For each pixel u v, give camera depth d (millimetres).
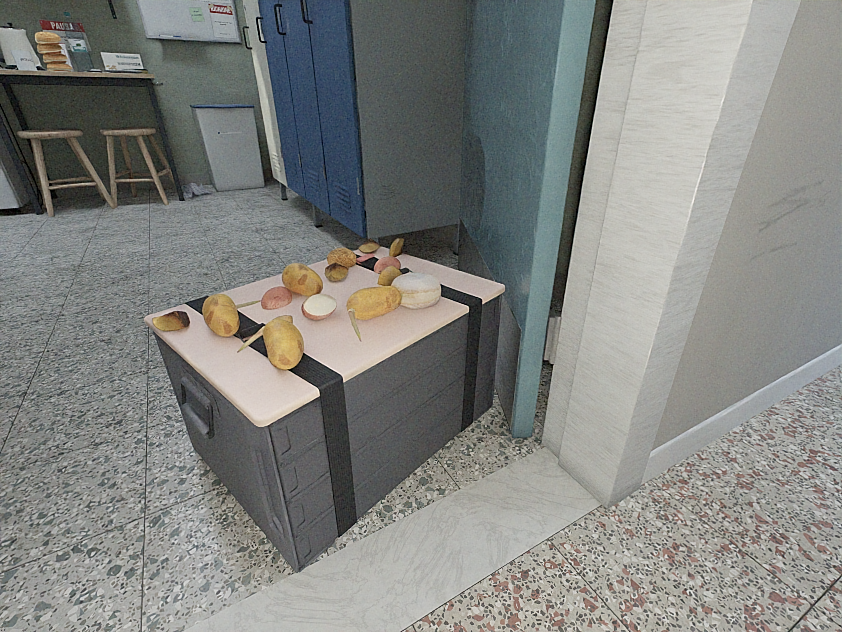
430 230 2169
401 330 682
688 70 476
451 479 805
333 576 648
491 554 676
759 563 666
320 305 706
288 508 584
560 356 773
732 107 467
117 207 2768
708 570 655
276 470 552
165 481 811
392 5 1370
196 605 616
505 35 832
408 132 1560
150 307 1471
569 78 587
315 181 2030
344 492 658
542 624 589
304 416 552
